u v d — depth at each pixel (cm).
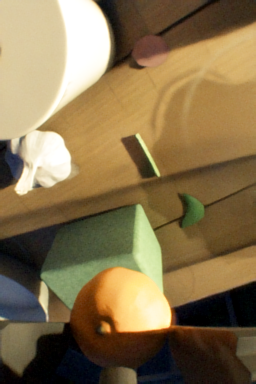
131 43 18.5
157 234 29.1
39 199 27.8
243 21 16.7
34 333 9.6
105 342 11.7
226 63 18.5
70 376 223.4
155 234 29.1
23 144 20.2
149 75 19.7
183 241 29.3
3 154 25.0
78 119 22.3
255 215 26.4
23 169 19.5
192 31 17.5
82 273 22.2
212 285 33.5
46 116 9.3
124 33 18.1
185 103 20.7
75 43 8.2
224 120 21.1
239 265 30.9
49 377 10.7
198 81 19.6
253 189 24.6
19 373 8.3
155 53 18.6
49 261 24.2
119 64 19.5
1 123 9.5
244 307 131.2
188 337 11.2
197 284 33.6
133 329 11.7
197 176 24.5
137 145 23.3
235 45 17.7
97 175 25.4
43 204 28.1
